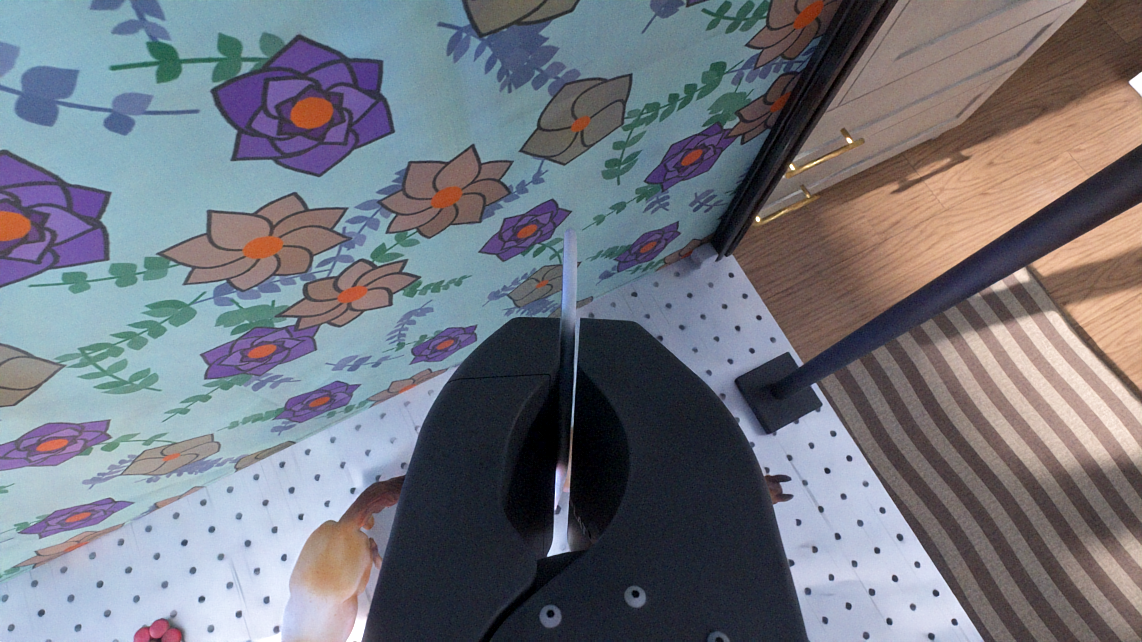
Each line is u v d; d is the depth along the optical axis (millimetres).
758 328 624
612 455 130
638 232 518
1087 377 1408
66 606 540
